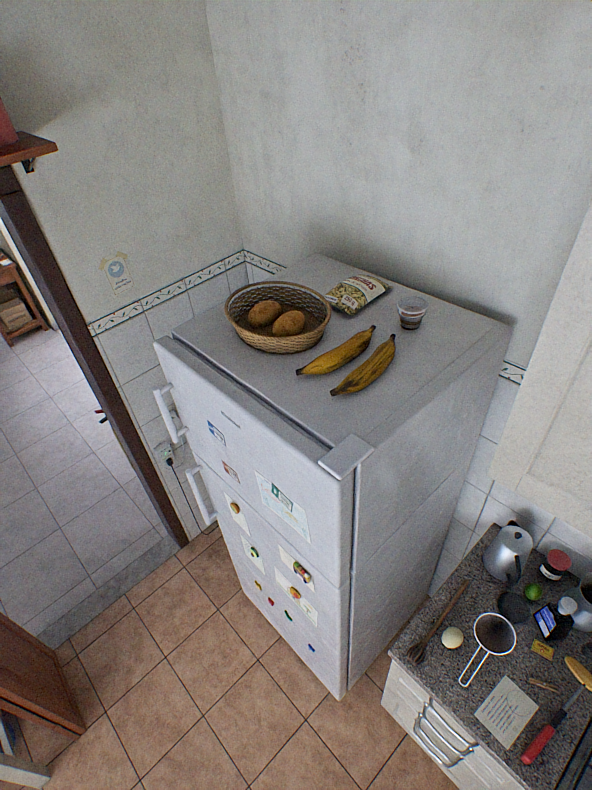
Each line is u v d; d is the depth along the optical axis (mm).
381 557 1286
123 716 2063
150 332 1786
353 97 1155
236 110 1501
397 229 1268
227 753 1926
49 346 4389
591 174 864
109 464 3192
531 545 1362
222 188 1703
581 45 779
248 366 1100
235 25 1318
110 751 1972
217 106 1539
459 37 909
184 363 1144
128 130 1385
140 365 1829
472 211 1078
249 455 1113
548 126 876
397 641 1362
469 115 971
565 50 798
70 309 1516
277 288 1361
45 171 1287
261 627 2285
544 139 892
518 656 1301
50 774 1935
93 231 1457
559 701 1214
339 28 1087
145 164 1468
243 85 1418
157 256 1653
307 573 1257
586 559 1382
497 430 1377
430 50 962
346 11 1052
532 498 986
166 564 2590
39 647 2111
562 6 771
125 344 1734
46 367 4137
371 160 1213
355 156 1245
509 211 1014
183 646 2257
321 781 1827
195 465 2374
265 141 1476
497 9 839
